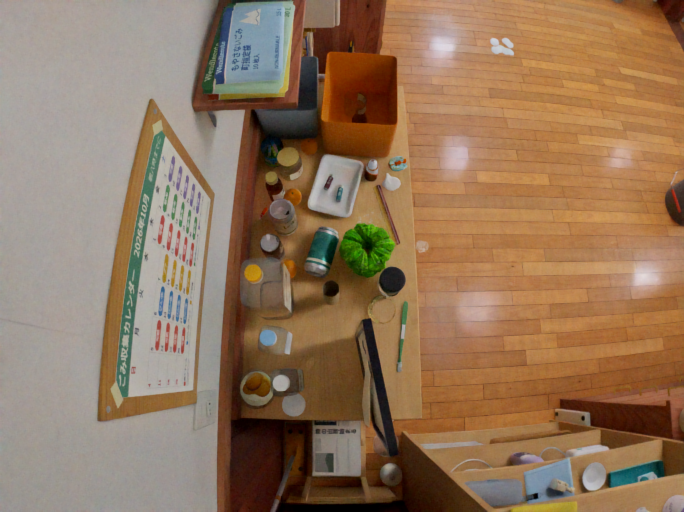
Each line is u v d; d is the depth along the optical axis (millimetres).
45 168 292
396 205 1087
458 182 2073
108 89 385
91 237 370
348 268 1028
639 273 1921
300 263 1030
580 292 1886
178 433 573
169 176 553
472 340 1808
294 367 945
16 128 251
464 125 2195
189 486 591
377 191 1097
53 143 301
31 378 267
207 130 737
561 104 2276
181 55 581
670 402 999
